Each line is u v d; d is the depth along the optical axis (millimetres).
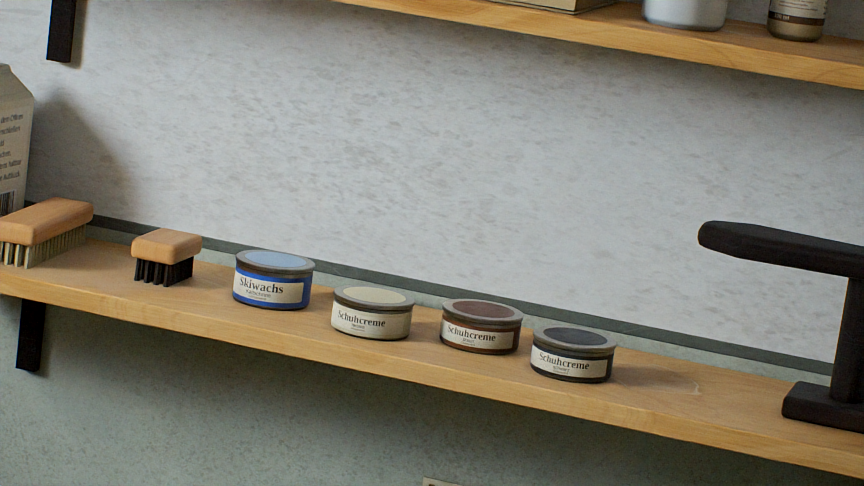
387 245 2356
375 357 2150
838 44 2110
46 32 2435
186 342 2439
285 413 2417
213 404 2441
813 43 2092
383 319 2185
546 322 2316
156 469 2473
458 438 2363
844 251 2083
